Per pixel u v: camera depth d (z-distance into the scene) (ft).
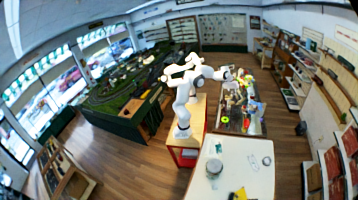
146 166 6.147
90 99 8.320
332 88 2.356
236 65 13.389
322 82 3.058
